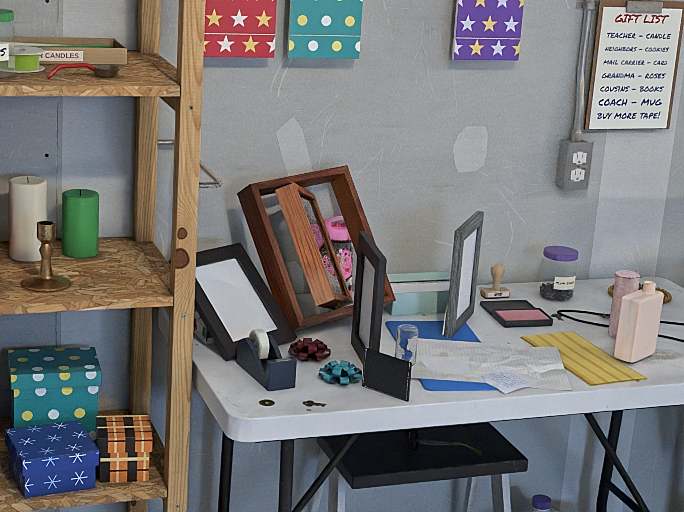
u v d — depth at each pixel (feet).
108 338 9.292
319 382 8.095
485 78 9.671
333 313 8.856
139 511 9.610
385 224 9.748
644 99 10.082
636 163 10.307
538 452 10.808
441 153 9.730
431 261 9.965
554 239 10.266
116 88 7.530
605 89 9.945
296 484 10.143
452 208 9.893
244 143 9.207
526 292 10.004
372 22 9.258
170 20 8.788
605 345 9.037
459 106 9.668
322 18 8.920
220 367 8.215
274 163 9.323
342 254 9.410
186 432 8.302
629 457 11.134
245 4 8.719
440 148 9.716
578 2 9.735
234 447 9.874
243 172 9.267
